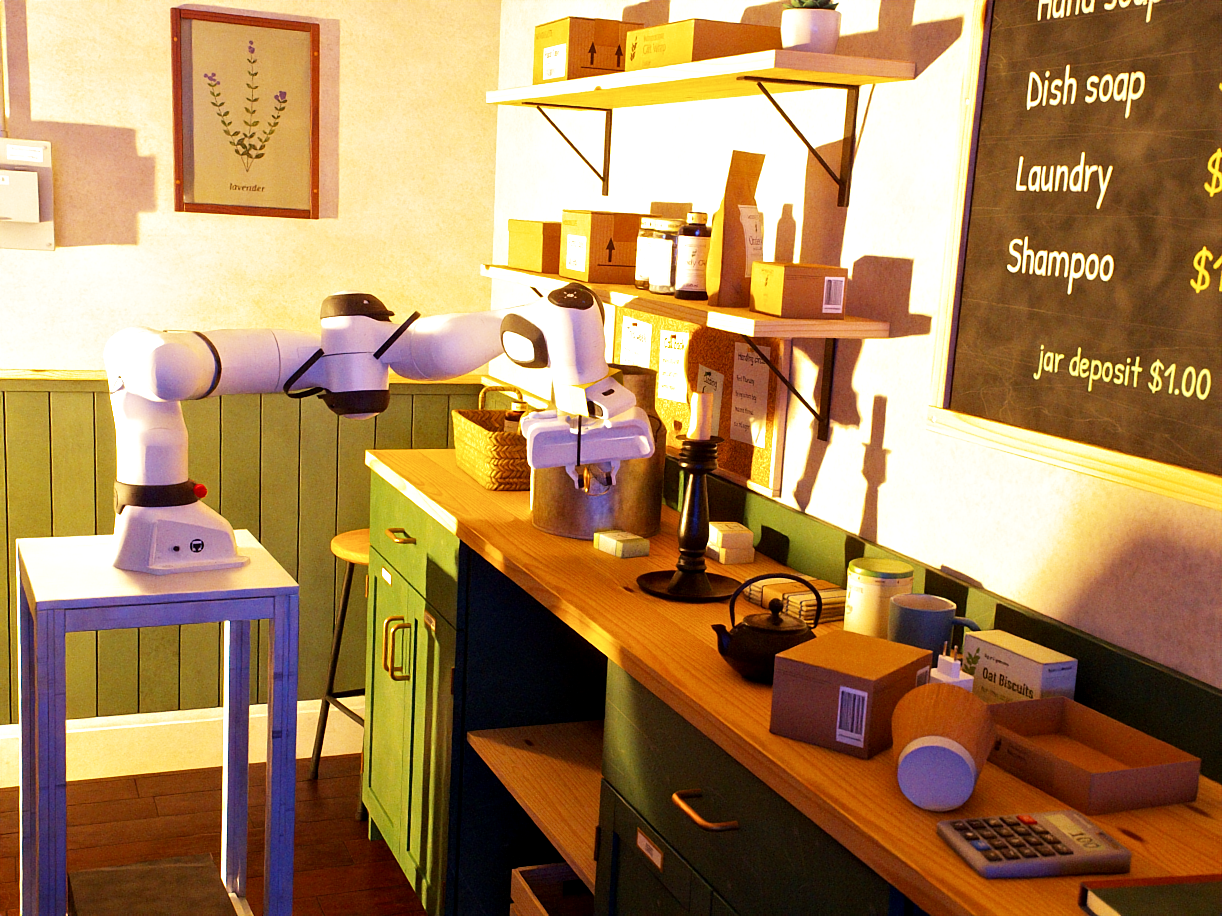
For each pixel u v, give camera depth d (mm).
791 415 2466
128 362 2404
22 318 3538
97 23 3476
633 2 3031
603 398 2280
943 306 2028
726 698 1785
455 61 3789
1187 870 1389
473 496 2889
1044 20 1846
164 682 3818
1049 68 1838
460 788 2805
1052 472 1864
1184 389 1641
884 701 1624
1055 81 1828
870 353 2240
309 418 3819
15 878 3254
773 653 1823
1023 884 1336
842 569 2295
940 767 1467
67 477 3634
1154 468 1670
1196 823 1498
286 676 2473
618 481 2557
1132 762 1630
